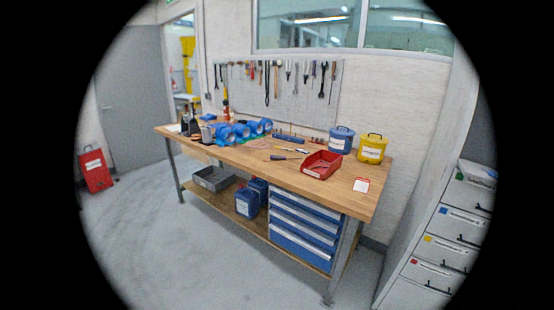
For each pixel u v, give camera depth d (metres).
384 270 1.221
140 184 2.386
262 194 1.721
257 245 1.648
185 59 6.774
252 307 1.169
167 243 1.583
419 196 0.971
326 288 1.313
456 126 0.622
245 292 1.261
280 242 1.254
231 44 1.759
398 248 1.038
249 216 1.605
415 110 1.107
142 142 2.725
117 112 2.315
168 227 1.756
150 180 2.493
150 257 1.430
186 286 1.254
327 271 1.086
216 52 1.911
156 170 2.755
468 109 0.532
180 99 5.290
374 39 2.147
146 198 2.130
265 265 1.472
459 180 0.618
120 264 1.314
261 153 1.244
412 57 1.030
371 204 0.795
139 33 2.180
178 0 1.959
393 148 1.265
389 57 1.085
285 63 1.492
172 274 1.324
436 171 0.761
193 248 1.566
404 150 1.227
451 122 0.712
